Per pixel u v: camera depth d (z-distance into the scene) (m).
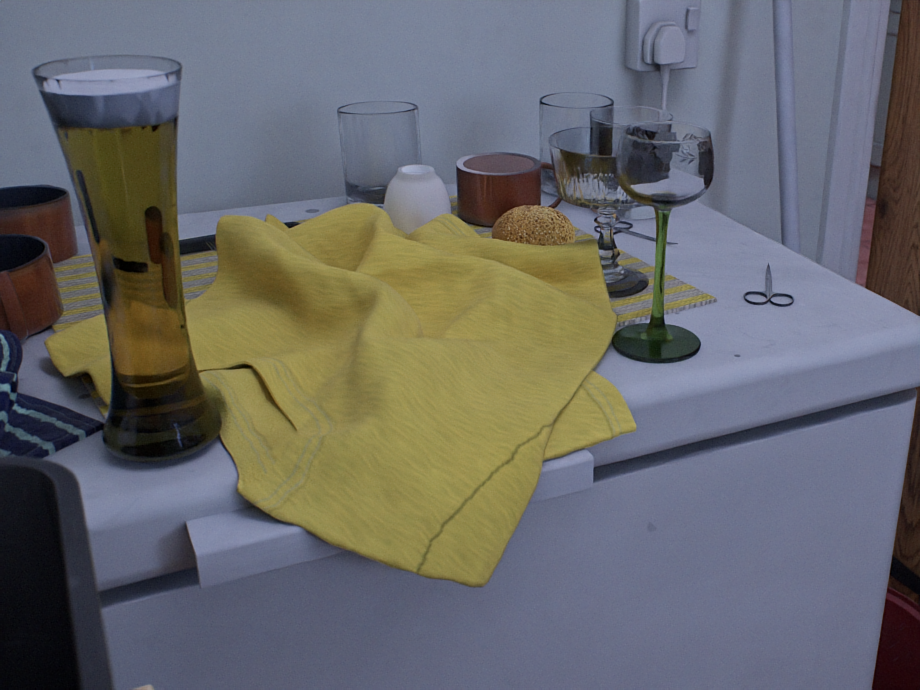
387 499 0.635
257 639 0.675
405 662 0.736
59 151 1.086
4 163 1.067
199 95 1.129
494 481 0.655
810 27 1.462
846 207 1.594
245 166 1.177
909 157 1.538
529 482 0.668
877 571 0.946
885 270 1.620
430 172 0.987
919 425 1.615
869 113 1.544
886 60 3.869
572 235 0.971
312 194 1.223
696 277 0.944
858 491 0.896
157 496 0.613
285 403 0.695
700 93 1.418
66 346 0.744
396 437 0.651
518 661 0.785
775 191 1.535
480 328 0.796
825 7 1.462
